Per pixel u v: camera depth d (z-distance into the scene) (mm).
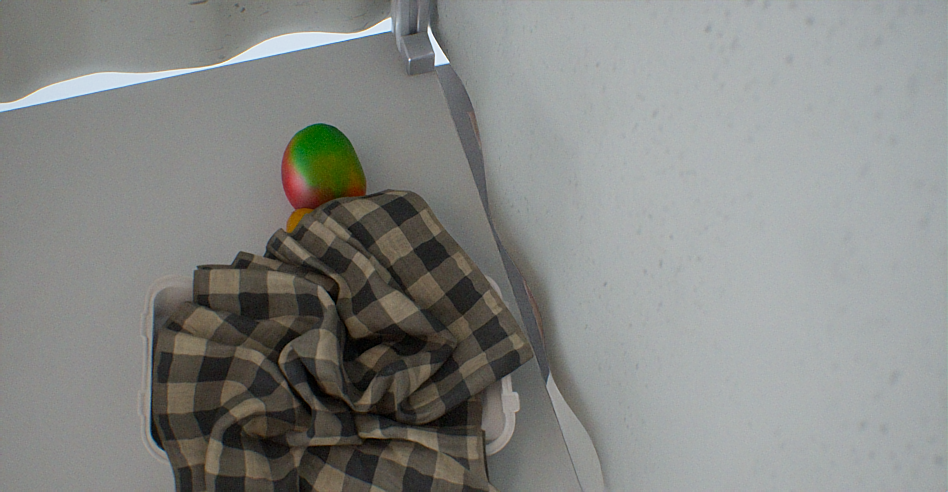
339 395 1063
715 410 746
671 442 853
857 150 518
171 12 1193
